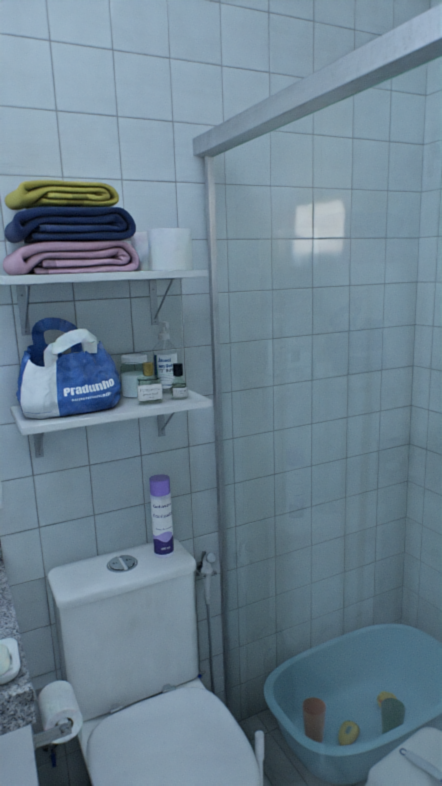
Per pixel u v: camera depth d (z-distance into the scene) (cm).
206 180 153.7
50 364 127.2
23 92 130.4
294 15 157.6
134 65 140.6
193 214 155.1
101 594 143.3
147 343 156.2
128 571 151.0
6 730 100.2
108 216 124.4
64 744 168.7
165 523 155.1
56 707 121.4
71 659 144.0
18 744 107.3
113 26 136.6
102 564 155.1
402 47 82.9
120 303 150.5
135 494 163.4
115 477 159.5
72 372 128.6
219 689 192.1
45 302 141.8
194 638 160.5
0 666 103.1
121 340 152.6
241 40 151.9
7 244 135.0
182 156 150.6
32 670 159.2
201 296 161.0
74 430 151.4
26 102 131.1
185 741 136.9
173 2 141.9
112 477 159.1
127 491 162.1
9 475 145.8
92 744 137.5
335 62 96.3
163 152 148.0
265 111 117.4
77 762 171.8
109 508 160.5
